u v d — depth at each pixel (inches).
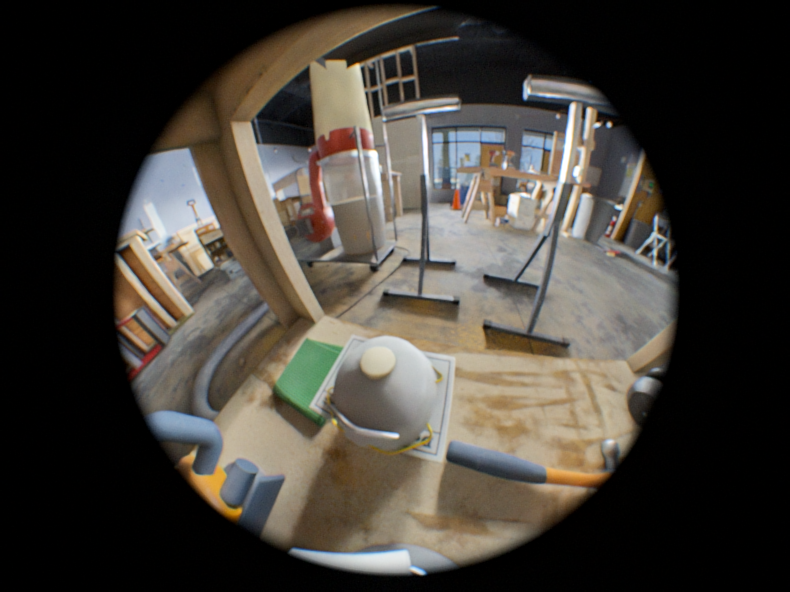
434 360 6.91
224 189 6.70
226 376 16.08
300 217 38.72
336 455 6.02
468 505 3.36
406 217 100.99
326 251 47.32
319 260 41.59
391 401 4.09
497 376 9.02
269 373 10.47
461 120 118.22
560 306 21.61
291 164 169.62
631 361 4.87
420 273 27.24
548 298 23.97
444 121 125.13
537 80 5.19
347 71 13.64
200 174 4.79
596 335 14.53
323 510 3.37
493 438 5.90
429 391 5.11
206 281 62.49
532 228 64.38
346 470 5.35
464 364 10.35
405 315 25.85
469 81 83.40
